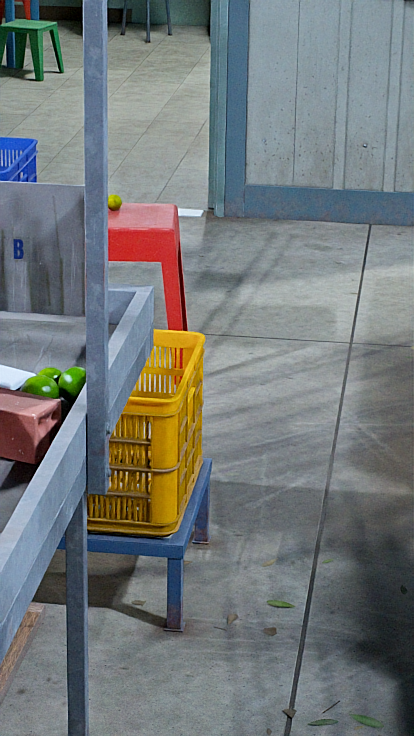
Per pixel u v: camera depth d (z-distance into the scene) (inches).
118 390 114.46
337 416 184.93
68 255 126.98
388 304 220.55
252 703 130.46
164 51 385.58
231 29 248.21
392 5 244.18
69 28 412.19
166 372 150.51
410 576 150.29
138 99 336.47
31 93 340.24
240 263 236.21
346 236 249.44
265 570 150.93
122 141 302.81
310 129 252.19
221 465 172.05
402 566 152.05
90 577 149.19
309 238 248.18
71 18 422.79
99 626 141.16
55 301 128.42
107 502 138.11
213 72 254.22
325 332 210.05
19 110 325.36
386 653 137.79
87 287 100.23
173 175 280.78
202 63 372.81
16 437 102.54
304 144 253.10
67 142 301.44
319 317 215.31
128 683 132.89
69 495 99.78
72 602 107.84
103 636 139.63
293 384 193.40
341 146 252.17
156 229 188.02
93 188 98.04
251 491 166.36
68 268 127.34
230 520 160.25
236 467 171.65
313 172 254.41
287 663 136.08
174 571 138.73
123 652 137.29
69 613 108.15
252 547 155.09
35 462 102.55
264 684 133.06
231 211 257.87
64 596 145.88
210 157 258.87
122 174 280.87
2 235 127.12
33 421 101.59
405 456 174.89
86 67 95.61
